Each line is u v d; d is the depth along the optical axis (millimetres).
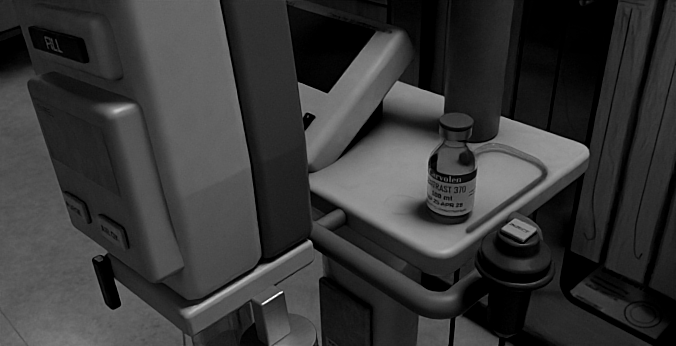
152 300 512
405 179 742
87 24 395
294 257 537
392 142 822
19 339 1874
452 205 650
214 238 471
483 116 796
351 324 913
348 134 780
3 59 3879
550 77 1391
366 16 1725
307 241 548
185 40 413
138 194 424
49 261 2185
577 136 1396
